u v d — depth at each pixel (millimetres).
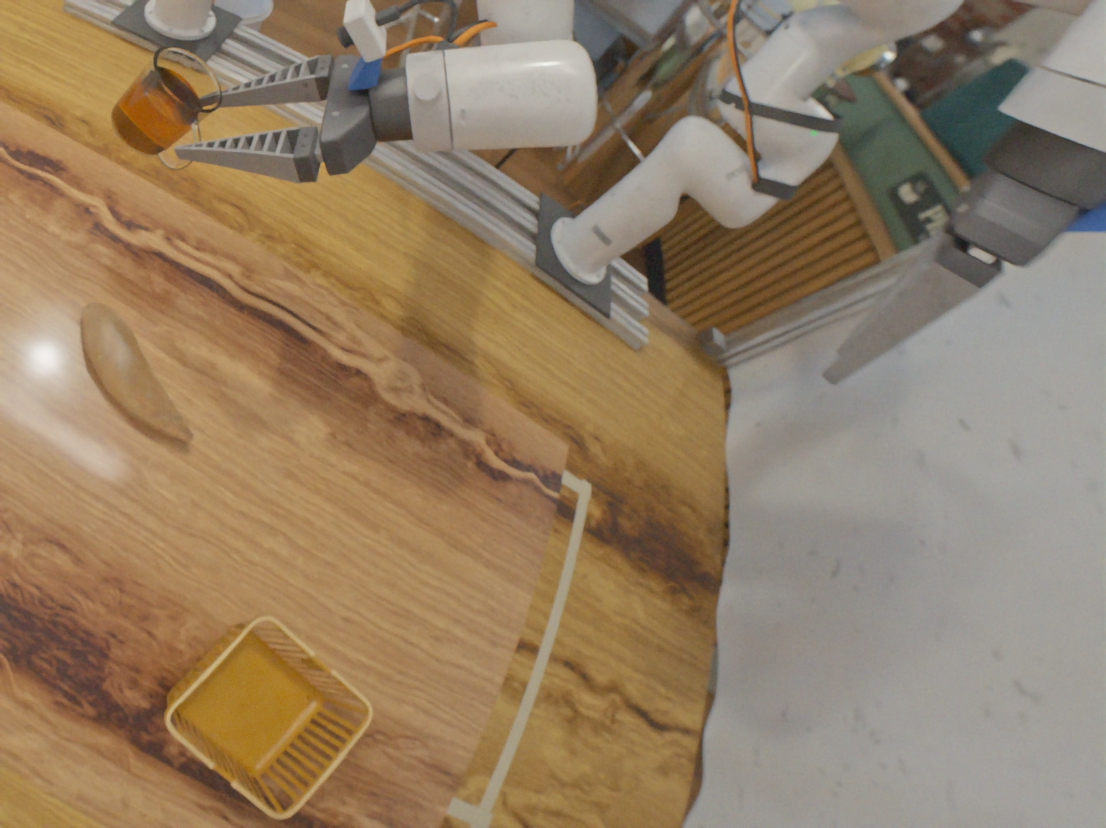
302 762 385
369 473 551
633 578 448
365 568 494
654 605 424
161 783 381
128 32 910
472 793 342
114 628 469
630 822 284
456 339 643
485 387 606
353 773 373
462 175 761
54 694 432
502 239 704
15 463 556
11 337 631
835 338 411
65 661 450
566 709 376
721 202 426
